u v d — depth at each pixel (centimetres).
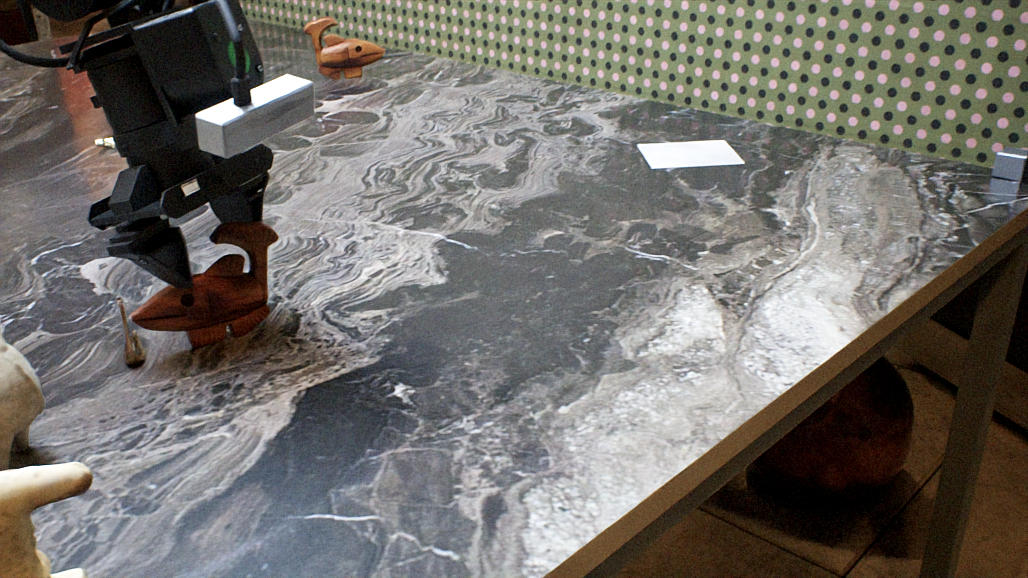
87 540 57.2
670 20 131.2
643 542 63.0
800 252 90.5
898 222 96.1
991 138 108.0
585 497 59.5
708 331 77.6
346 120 133.1
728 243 92.8
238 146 64.0
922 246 90.9
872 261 88.3
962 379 115.3
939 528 124.3
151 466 63.5
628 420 66.7
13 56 69.9
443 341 77.3
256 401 70.2
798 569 165.0
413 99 141.7
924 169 109.3
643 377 71.7
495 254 92.0
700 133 123.5
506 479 61.3
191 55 65.7
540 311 81.4
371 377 72.7
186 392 71.6
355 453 64.2
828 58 117.7
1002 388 196.6
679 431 65.4
